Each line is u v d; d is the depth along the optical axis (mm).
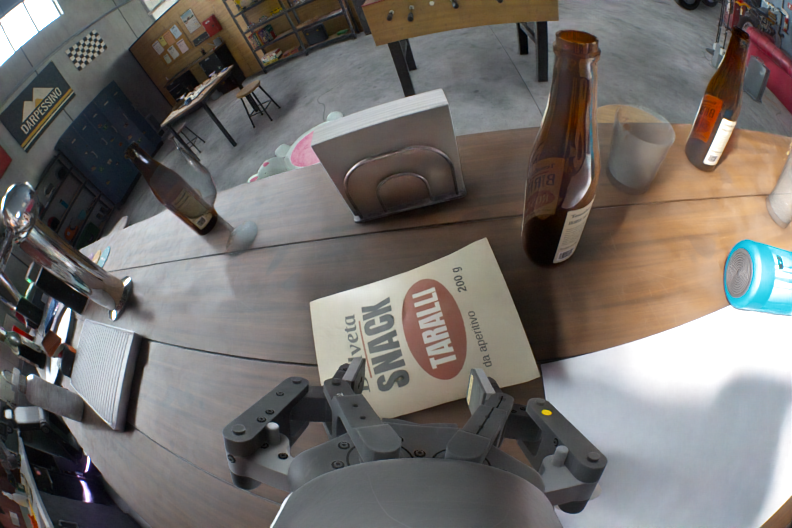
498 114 1964
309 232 406
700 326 194
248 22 3703
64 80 2221
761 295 136
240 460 74
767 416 101
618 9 2853
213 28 3603
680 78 1728
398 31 1810
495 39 2719
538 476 72
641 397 190
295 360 309
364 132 285
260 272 394
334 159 309
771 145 232
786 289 114
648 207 280
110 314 465
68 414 310
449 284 262
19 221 187
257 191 504
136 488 243
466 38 2885
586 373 221
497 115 1960
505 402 124
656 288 234
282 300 358
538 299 272
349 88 2828
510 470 76
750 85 1293
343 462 78
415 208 374
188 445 276
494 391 138
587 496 68
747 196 228
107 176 3300
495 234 324
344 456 81
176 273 462
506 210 336
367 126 280
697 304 207
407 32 1814
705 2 2948
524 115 1892
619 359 216
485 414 105
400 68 2116
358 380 153
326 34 3916
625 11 2788
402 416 250
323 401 125
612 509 144
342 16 3814
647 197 287
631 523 128
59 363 410
